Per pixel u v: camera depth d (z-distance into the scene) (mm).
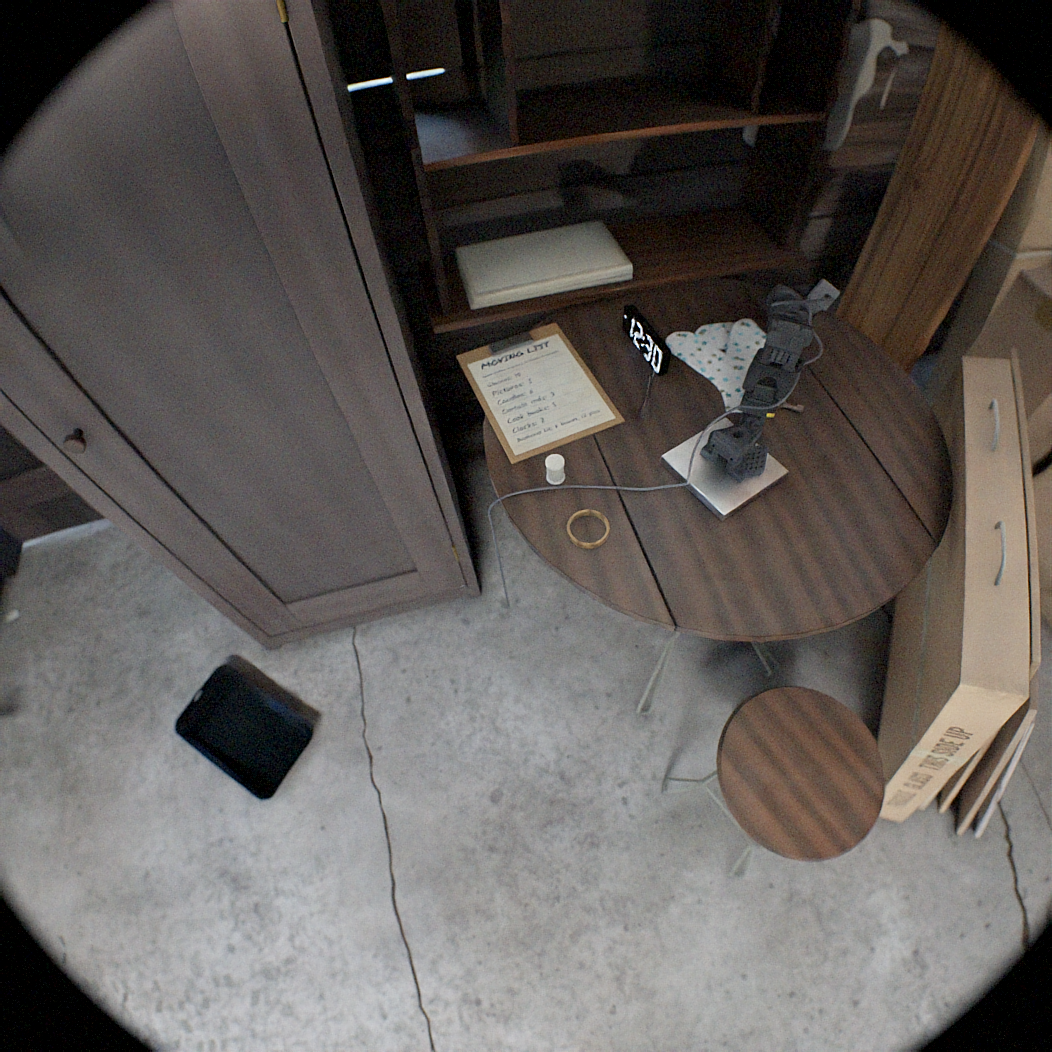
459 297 1207
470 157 922
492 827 1318
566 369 1101
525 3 979
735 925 1177
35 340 672
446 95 1090
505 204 1328
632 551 883
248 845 1307
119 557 1775
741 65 961
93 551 1793
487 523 1779
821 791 913
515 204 1334
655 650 1534
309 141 592
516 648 1555
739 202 1474
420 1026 1096
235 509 1073
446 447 1863
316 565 1305
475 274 1191
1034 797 1254
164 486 960
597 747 1406
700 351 1111
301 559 1269
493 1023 1097
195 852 1297
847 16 836
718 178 1400
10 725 1472
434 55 1021
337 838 1314
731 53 975
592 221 1285
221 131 554
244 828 1328
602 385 1079
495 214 1343
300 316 773
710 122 965
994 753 895
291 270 714
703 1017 1082
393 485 1130
